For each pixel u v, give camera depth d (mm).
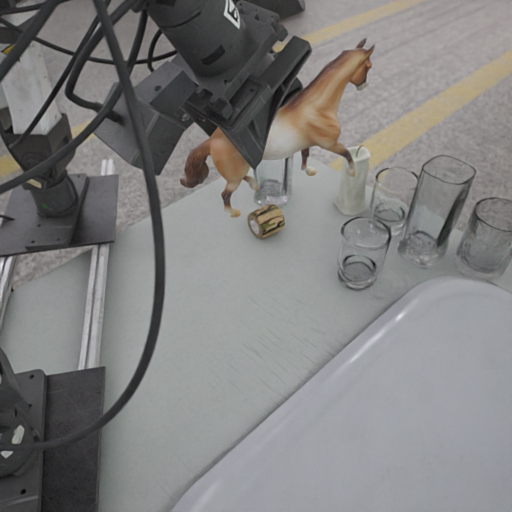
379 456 445
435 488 419
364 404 489
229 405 560
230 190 491
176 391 575
